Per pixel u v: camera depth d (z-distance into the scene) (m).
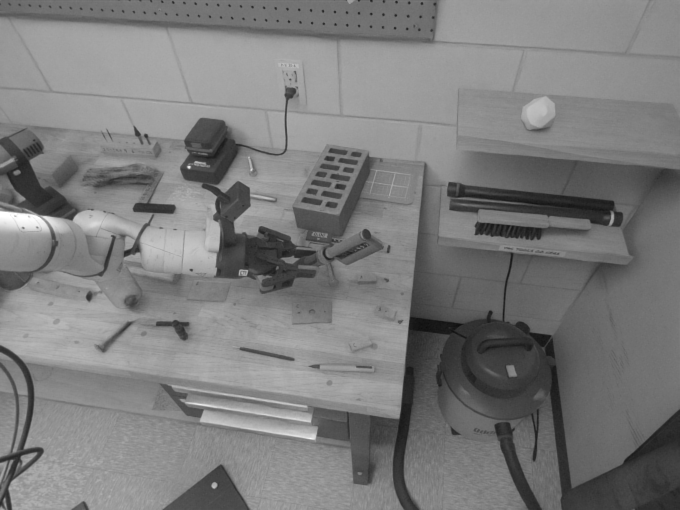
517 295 1.633
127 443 1.649
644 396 1.098
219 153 1.189
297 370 0.853
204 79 1.143
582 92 1.018
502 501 1.518
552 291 1.584
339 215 1.005
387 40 0.996
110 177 1.152
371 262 1.013
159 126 1.284
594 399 1.362
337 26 0.962
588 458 1.356
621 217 1.152
